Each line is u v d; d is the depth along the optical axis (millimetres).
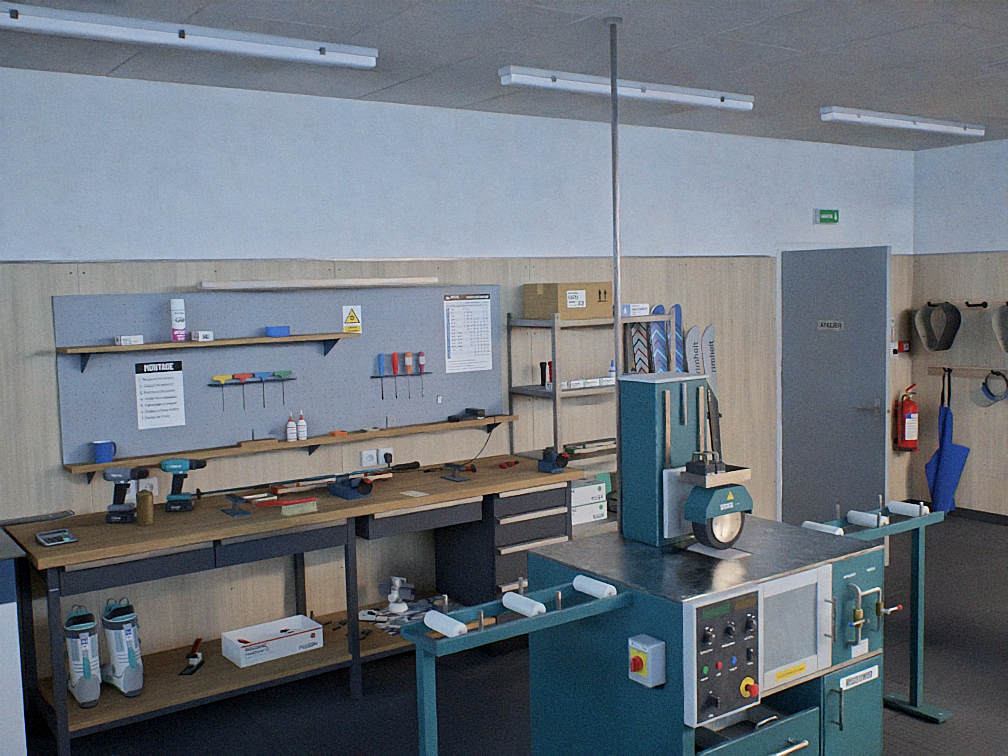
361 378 5237
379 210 5254
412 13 3540
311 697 4681
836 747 3523
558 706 3588
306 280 4723
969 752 3982
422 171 5387
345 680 4874
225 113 4760
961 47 4294
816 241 7280
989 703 4430
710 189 6633
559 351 5431
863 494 6629
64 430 4423
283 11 3473
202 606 4840
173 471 4492
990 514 7597
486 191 5628
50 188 4345
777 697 3616
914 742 4079
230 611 4921
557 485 5178
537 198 5832
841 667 3528
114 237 4507
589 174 6042
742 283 6862
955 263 7680
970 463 7701
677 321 6293
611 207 6156
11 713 3785
